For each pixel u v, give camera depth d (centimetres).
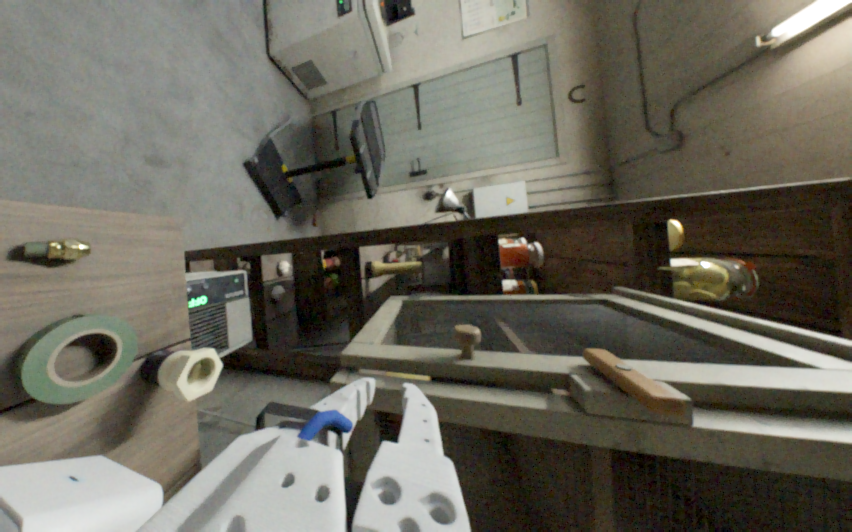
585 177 155.7
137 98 89.4
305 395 63.4
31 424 15.2
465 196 182.6
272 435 7.2
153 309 22.7
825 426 13.2
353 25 148.5
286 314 91.4
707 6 89.8
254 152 149.2
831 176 64.1
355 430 23.3
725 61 86.4
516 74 168.3
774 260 48.1
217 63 126.5
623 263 54.0
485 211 167.9
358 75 192.5
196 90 113.5
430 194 186.5
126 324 19.2
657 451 15.0
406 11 172.1
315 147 229.7
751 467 13.4
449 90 185.0
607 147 151.2
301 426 7.9
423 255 195.0
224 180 125.7
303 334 101.5
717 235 58.4
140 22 91.7
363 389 10.9
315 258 93.6
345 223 219.7
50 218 16.8
